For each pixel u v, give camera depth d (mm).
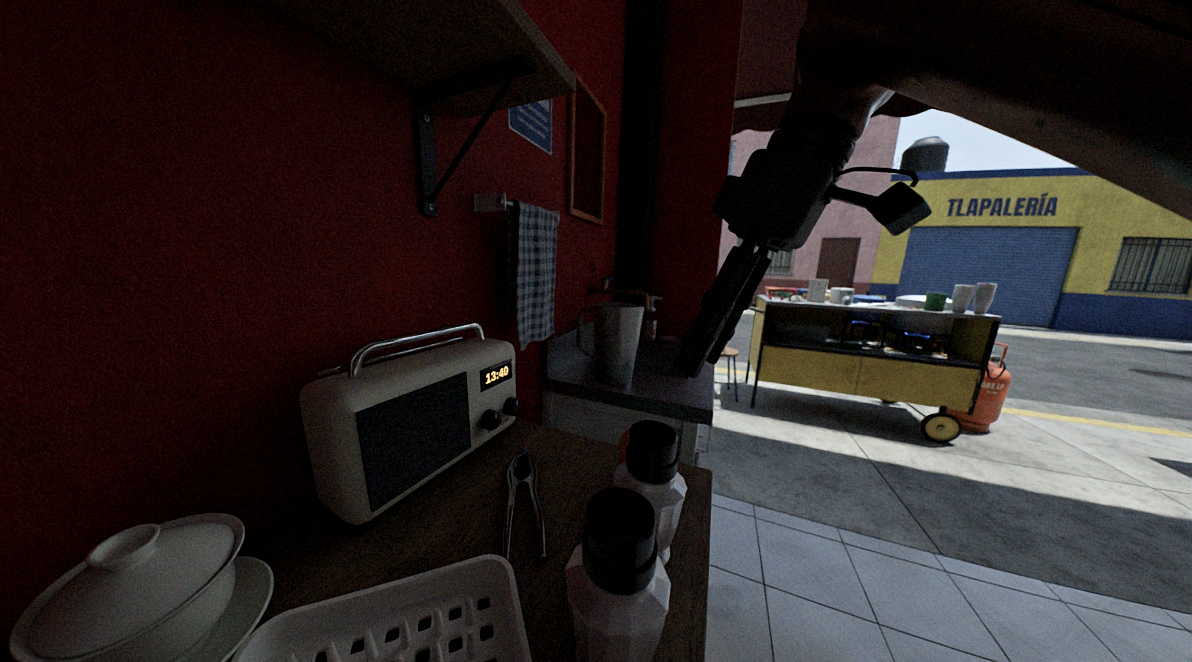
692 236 1245
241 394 277
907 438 2076
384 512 328
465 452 402
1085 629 892
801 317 2796
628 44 1108
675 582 263
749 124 2093
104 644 140
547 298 645
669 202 1258
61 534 189
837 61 187
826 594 1049
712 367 913
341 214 339
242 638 187
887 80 179
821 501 1494
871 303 2239
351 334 363
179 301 236
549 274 654
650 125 1128
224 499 271
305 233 310
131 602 153
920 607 996
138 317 217
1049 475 1665
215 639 194
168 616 155
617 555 162
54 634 136
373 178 367
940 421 2004
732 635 927
